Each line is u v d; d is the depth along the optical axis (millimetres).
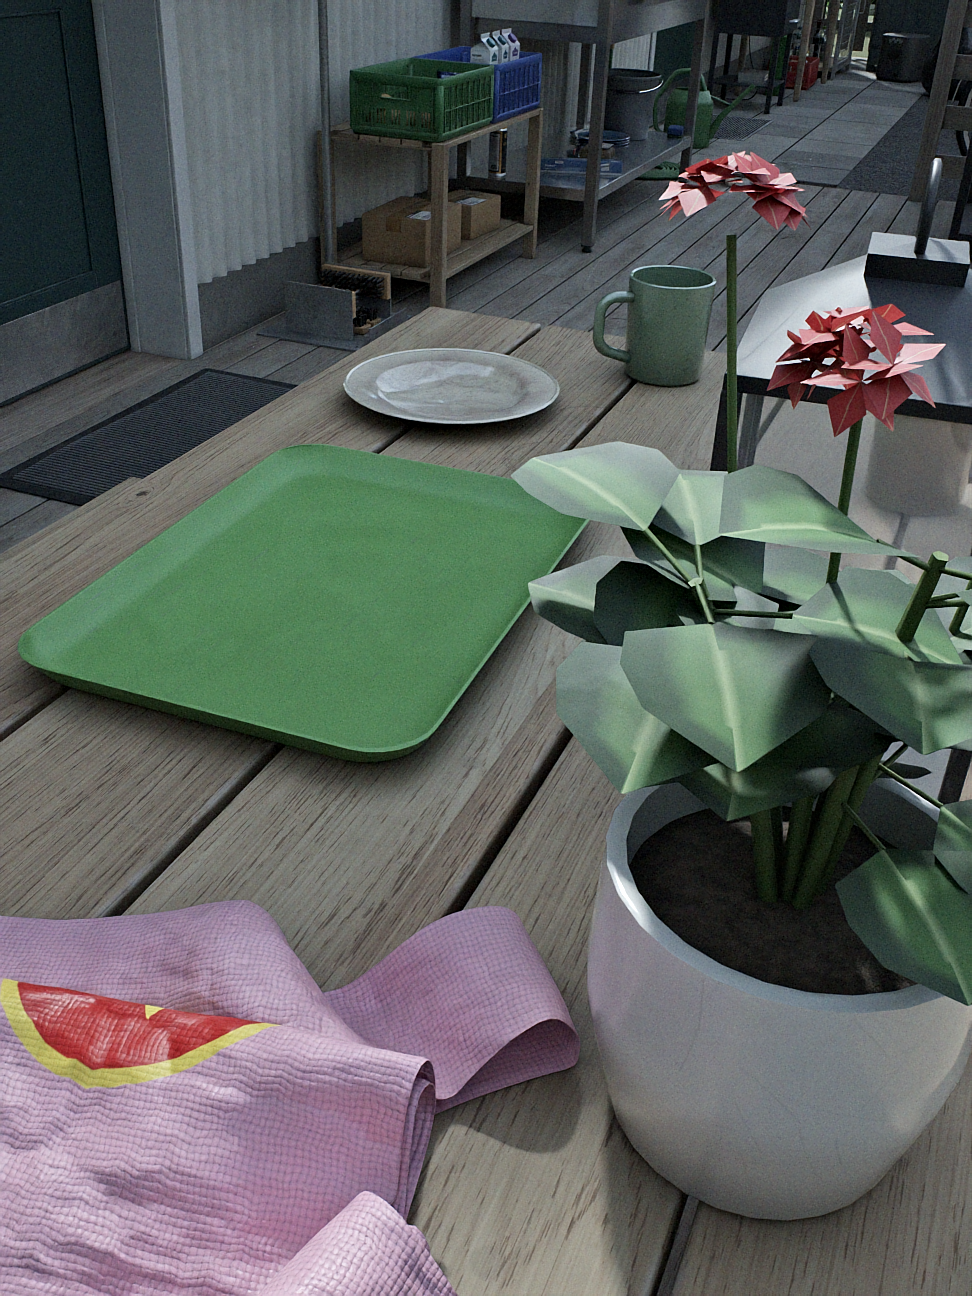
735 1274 433
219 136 3380
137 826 624
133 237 3325
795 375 359
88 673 731
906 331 353
